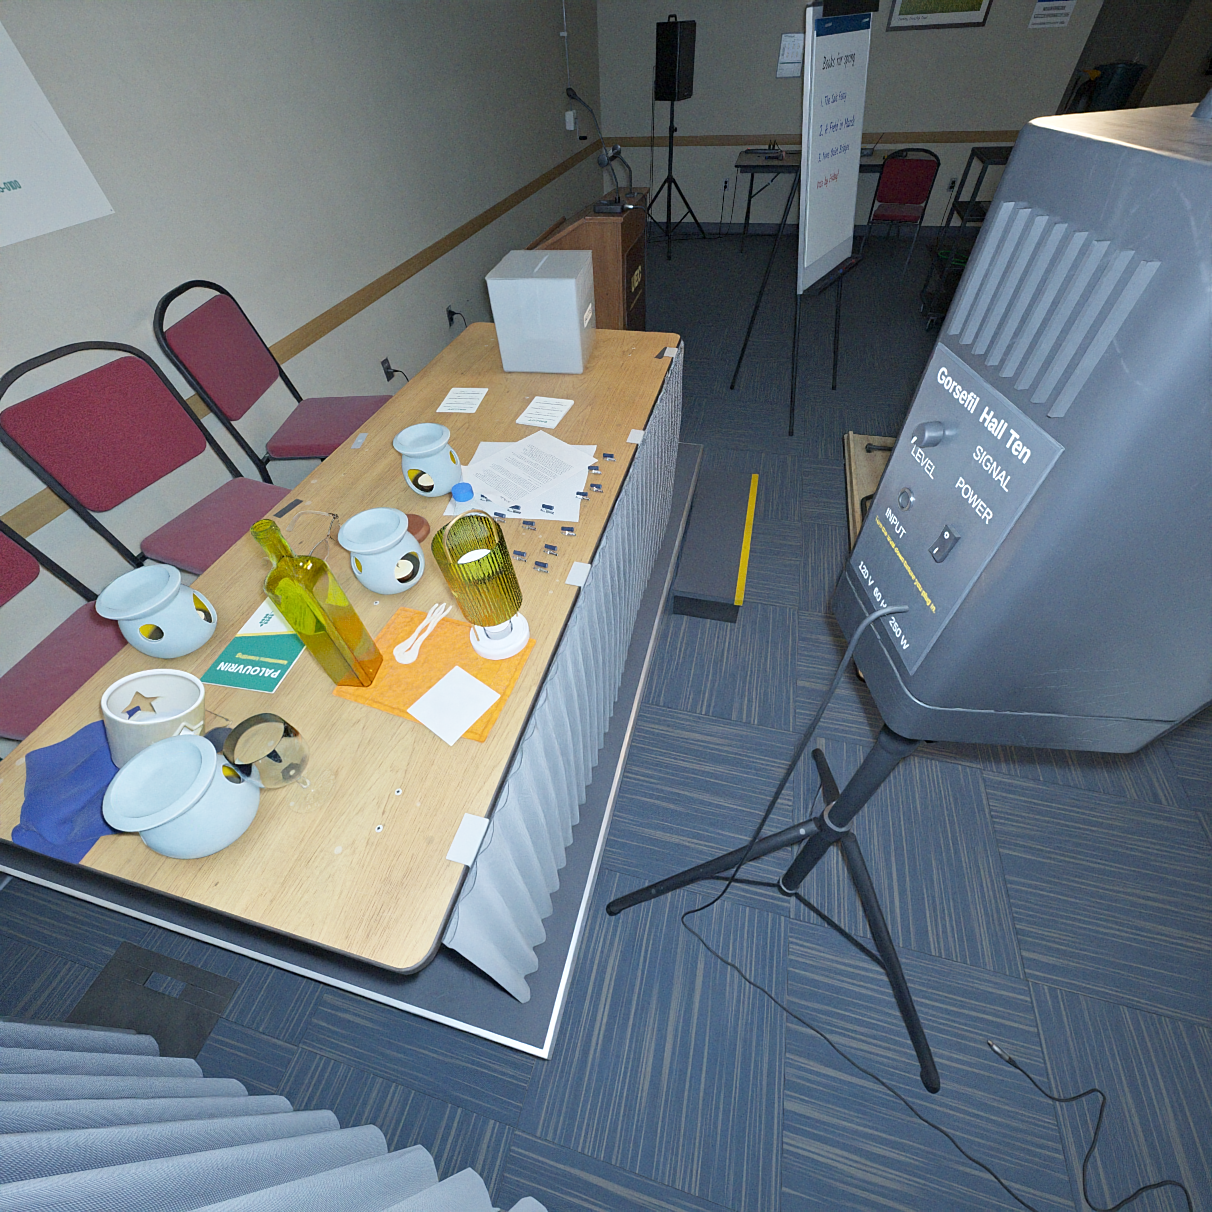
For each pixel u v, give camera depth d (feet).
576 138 16.965
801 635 7.257
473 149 11.589
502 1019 3.815
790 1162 3.962
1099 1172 3.863
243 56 6.553
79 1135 2.273
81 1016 4.728
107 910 5.318
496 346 5.752
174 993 4.830
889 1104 4.147
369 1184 2.998
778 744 6.203
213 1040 4.592
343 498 3.999
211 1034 4.620
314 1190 2.565
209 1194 2.333
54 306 5.194
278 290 7.535
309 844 2.303
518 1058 4.426
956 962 4.736
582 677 3.481
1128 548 1.254
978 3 14.950
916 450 1.689
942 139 17.069
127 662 3.025
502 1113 4.207
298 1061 4.473
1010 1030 4.411
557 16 14.386
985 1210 3.766
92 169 5.309
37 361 4.468
